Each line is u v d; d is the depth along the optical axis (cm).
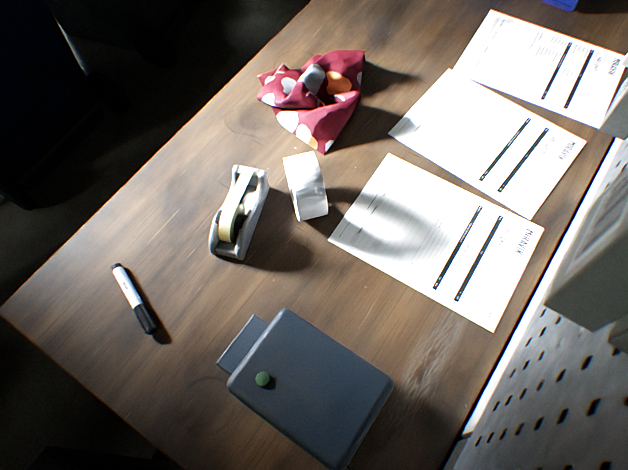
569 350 34.8
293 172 74.9
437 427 67.6
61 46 175.5
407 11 106.4
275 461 66.2
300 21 105.8
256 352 62.0
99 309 76.8
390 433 67.4
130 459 100.5
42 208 191.7
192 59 226.9
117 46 230.8
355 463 65.8
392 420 68.2
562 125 91.0
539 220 82.0
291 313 64.5
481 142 89.5
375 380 60.0
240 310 76.1
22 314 76.8
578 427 25.6
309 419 58.2
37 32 164.6
